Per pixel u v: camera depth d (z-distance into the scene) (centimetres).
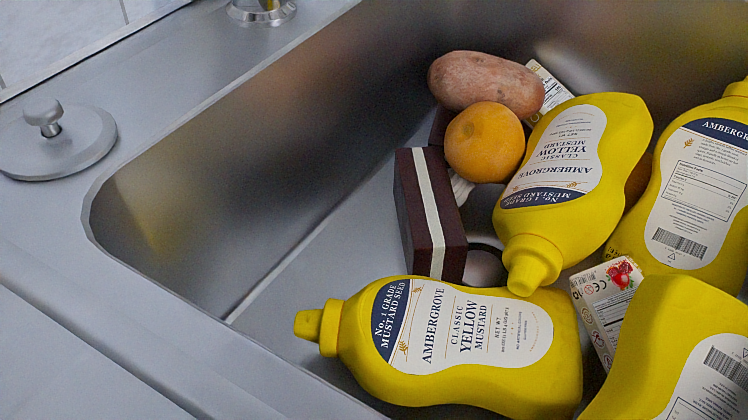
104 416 23.6
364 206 56.8
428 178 51.5
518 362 39.0
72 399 24.1
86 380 24.7
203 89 39.5
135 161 35.1
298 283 50.2
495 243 53.3
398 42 56.6
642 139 47.3
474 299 42.5
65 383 24.6
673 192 46.2
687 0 51.8
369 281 50.4
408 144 63.4
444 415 42.0
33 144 34.0
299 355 45.3
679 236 45.0
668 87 56.4
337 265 51.6
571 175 44.2
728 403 32.6
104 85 39.8
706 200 44.9
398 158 53.4
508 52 63.2
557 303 41.9
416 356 39.4
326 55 47.6
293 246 52.5
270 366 24.9
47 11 39.4
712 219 44.5
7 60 38.3
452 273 48.4
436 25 61.8
